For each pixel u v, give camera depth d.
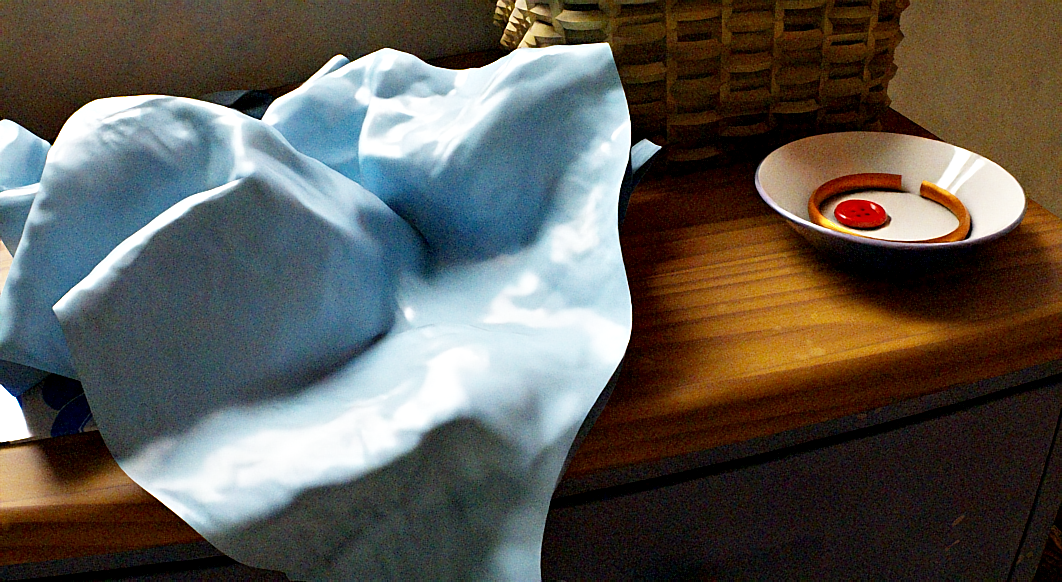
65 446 0.262
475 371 0.246
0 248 0.422
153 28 0.607
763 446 0.286
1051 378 0.304
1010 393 0.300
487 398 0.239
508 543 0.235
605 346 0.256
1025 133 0.784
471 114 0.299
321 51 0.642
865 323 0.277
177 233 0.246
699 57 0.360
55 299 0.249
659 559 0.302
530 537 0.235
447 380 0.244
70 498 0.239
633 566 0.301
